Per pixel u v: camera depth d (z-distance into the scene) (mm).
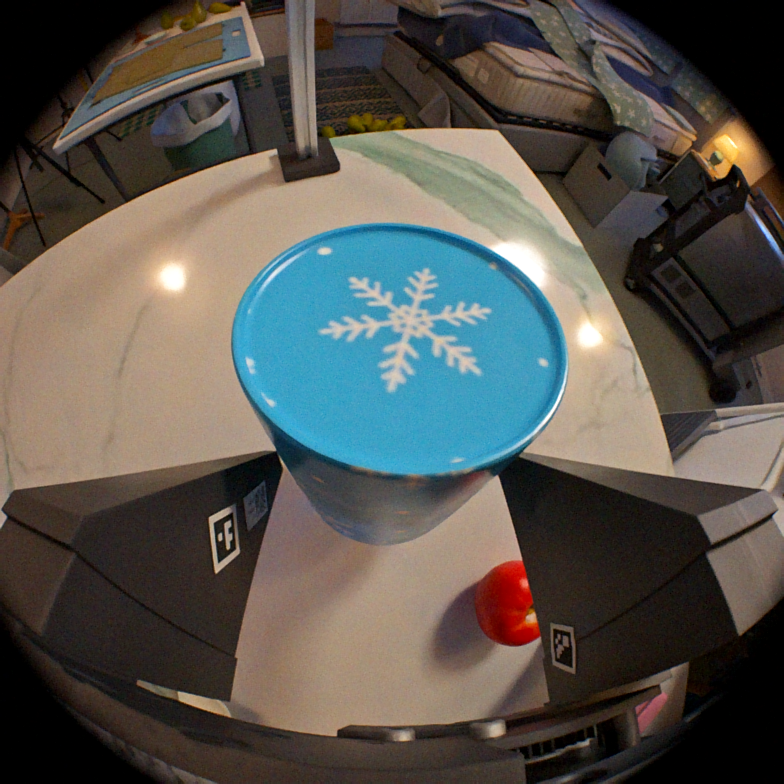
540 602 75
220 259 256
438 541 228
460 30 832
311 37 147
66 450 201
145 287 242
